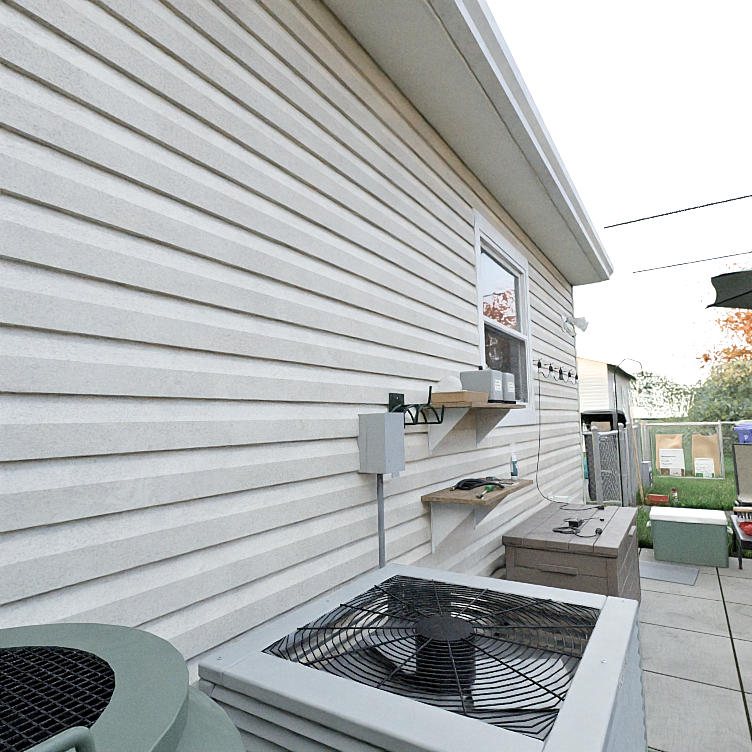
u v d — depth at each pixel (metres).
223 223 1.246
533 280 3.929
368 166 1.873
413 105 2.241
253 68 1.358
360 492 1.666
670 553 3.965
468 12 1.798
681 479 8.393
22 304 0.841
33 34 0.888
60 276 0.906
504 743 0.687
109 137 0.994
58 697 0.647
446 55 1.932
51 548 0.857
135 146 1.044
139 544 0.990
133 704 0.424
